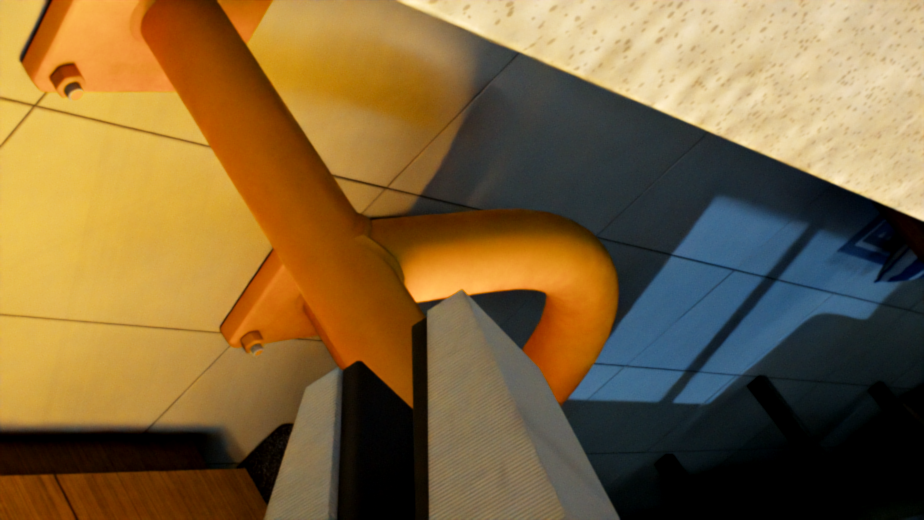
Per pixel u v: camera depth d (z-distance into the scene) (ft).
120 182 5.631
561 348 5.727
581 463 0.357
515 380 0.361
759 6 1.517
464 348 0.369
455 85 6.369
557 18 1.327
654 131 7.774
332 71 5.803
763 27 1.560
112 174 5.565
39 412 6.657
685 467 13.714
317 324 6.821
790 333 12.089
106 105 5.233
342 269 4.261
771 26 1.568
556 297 5.261
